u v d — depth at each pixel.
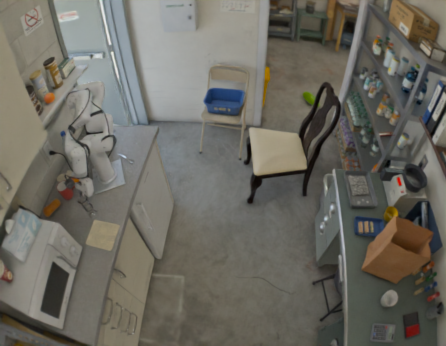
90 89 1.288
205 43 2.405
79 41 2.321
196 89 2.839
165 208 2.200
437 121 1.119
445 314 1.010
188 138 3.033
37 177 1.354
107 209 1.416
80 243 1.282
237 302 1.960
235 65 2.569
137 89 2.790
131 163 1.607
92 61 2.504
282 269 2.120
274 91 3.576
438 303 1.115
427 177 1.494
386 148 1.702
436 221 1.334
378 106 2.063
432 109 1.155
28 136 0.920
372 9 1.740
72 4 1.964
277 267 2.133
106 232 1.324
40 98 1.191
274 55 4.235
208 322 1.859
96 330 1.005
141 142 1.725
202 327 1.833
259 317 1.880
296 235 2.306
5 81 0.719
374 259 1.205
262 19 2.140
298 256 2.185
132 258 1.584
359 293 1.249
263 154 2.237
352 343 1.080
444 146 1.134
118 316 1.338
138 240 1.684
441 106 1.062
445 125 1.037
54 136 1.496
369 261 1.265
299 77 3.816
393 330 1.071
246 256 2.200
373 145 2.156
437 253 1.263
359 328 1.127
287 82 3.721
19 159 0.875
